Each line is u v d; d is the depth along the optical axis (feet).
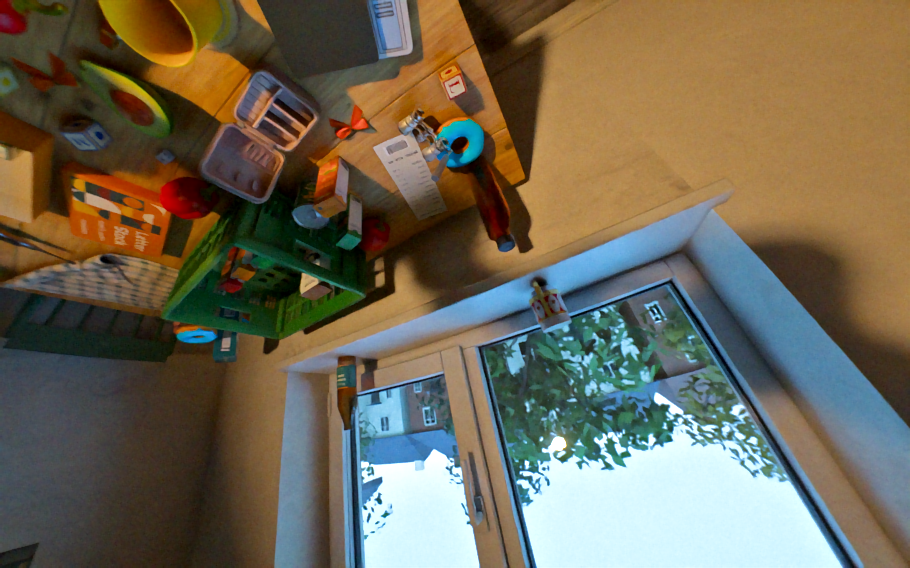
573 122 2.007
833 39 1.232
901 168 0.919
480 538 1.590
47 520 1.678
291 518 2.017
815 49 1.267
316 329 2.629
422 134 1.361
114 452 2.171
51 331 1.990
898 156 0.936
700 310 1.546
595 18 2.398
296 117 1.165
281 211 1.521
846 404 0.891
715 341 1.479
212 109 1.089
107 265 1.713
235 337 2.403
